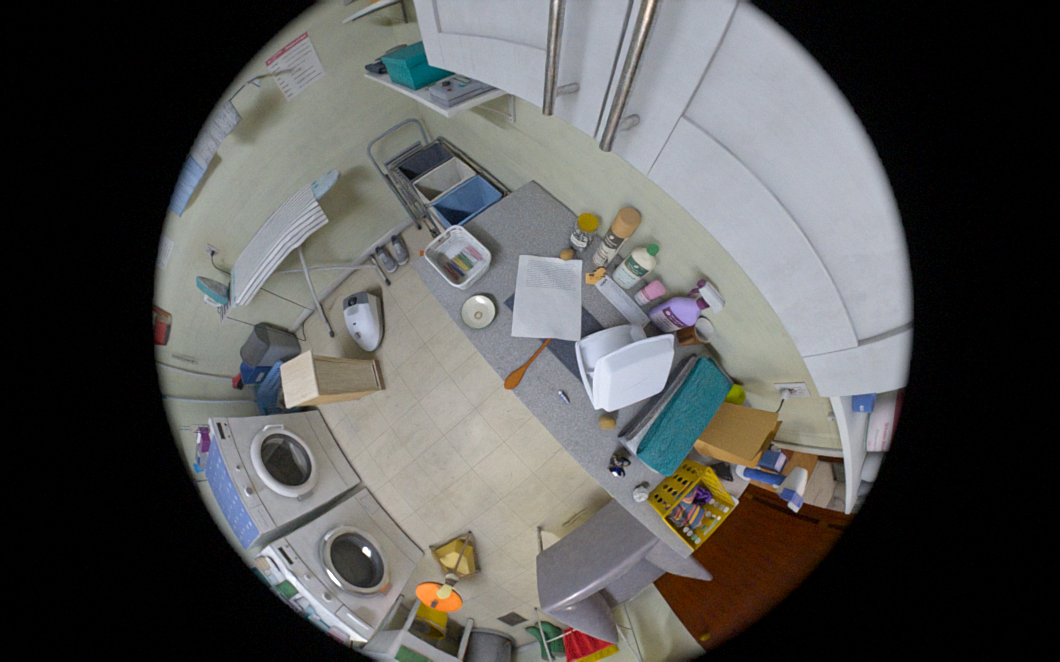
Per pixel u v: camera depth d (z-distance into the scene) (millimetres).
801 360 366
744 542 720
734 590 439
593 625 500
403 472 1295
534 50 152
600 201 651
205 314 627
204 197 329
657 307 637
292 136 623
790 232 108
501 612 972
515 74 193
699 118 116
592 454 577
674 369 640
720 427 503
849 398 132
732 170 120
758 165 105
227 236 604
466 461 1343
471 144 979
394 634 419
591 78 146
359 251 1592
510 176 945
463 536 1189
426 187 1087
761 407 580
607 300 696
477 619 926
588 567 680
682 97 109
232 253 689
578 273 715
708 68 79
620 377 472
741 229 145
